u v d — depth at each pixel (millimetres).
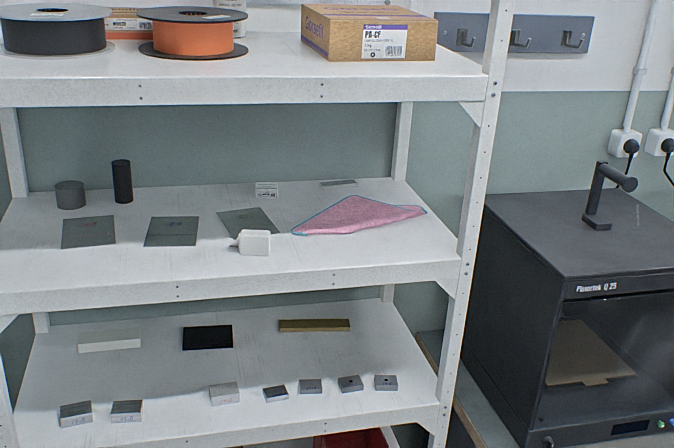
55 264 1188
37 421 1326
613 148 1784
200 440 1325
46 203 1427
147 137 1492
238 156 1563
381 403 1431
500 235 1525
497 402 1586
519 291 1454
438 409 1448
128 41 1261
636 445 1521
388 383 1469
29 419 1329
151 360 1526
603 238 1448
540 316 1374
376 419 1416
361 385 1461
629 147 1746
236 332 1646
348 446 1811
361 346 1619
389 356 1588
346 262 1252
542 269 1357
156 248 1264
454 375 1416
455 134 1677
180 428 1330
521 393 1470
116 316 1664
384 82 1098
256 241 1241
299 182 1616
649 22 1656
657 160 1867
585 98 1724
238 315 1716
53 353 1530
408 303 1868
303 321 1685
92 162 1486
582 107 1733
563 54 1655
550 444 1448
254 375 1496
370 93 1100
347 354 1587
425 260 1276
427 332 1902
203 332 1613
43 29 1072
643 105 1777
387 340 1648
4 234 1284
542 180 1801
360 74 1095
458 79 1128
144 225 1353
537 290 1380
